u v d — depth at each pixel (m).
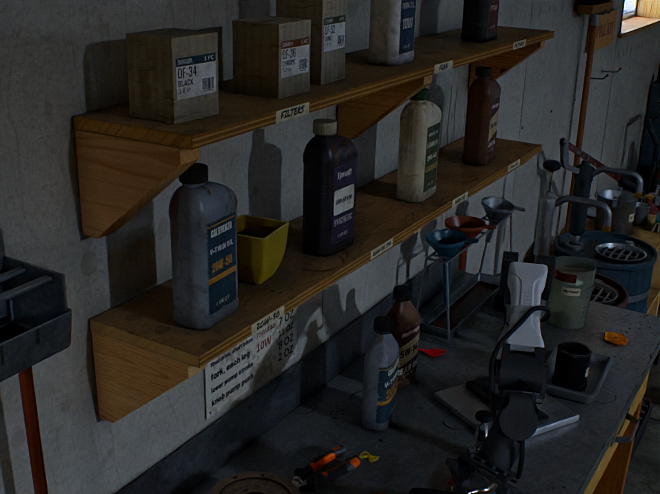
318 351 1.859
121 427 1.355
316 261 1.451
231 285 1.234
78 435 1.273
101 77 1.155
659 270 3.677
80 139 1.129
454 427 1.763
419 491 1.493
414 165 1.727
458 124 2.274
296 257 1.468
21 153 1.068
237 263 1.339
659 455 3.203
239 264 1.338
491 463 1.331
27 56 1.042
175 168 1.051
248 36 1.227
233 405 1.625
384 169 1.954
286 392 1.778
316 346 1.860
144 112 1.102
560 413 1.784
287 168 1.603
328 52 1.339
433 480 1.593
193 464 1.542
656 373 3.803
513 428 1.270
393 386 1.739
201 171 1.131
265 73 1.230
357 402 1.854
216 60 1.105
